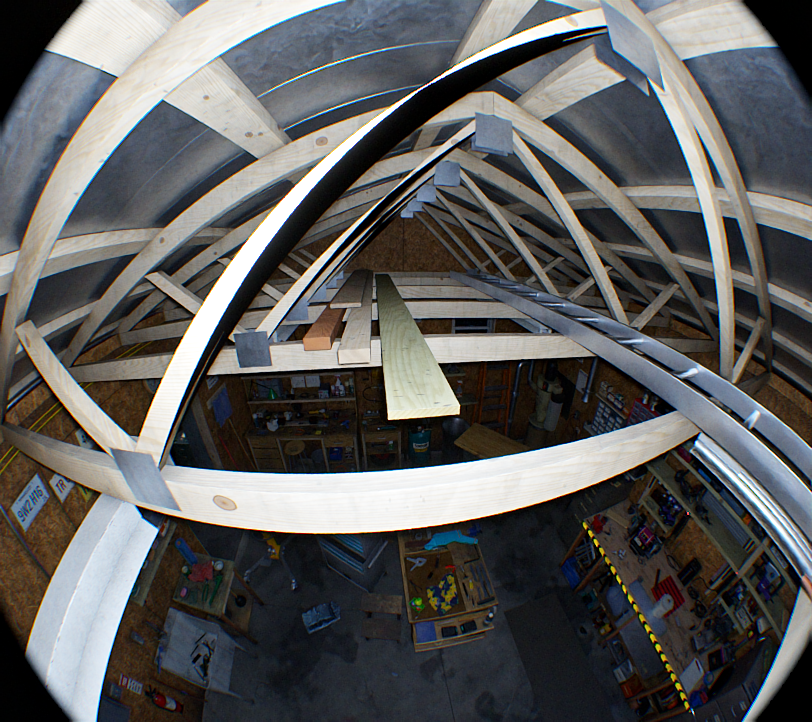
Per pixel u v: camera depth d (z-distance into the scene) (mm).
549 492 415
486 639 1907
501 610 2181
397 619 1965
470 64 173
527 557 2739
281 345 858
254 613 1937
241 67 256
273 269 262
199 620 1172
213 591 1435
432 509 377
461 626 1640
